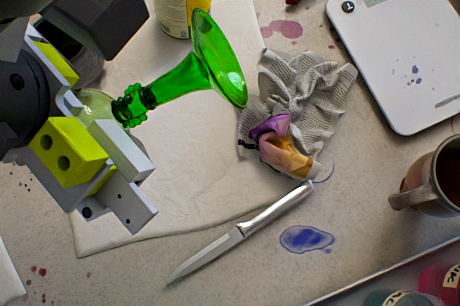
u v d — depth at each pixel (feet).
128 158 0.763
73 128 0.674
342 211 1.674
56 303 1.534
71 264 1.570
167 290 1.565
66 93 0.764
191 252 1.604
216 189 1.665
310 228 1.651
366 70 1.767
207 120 1.735
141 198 0.760
